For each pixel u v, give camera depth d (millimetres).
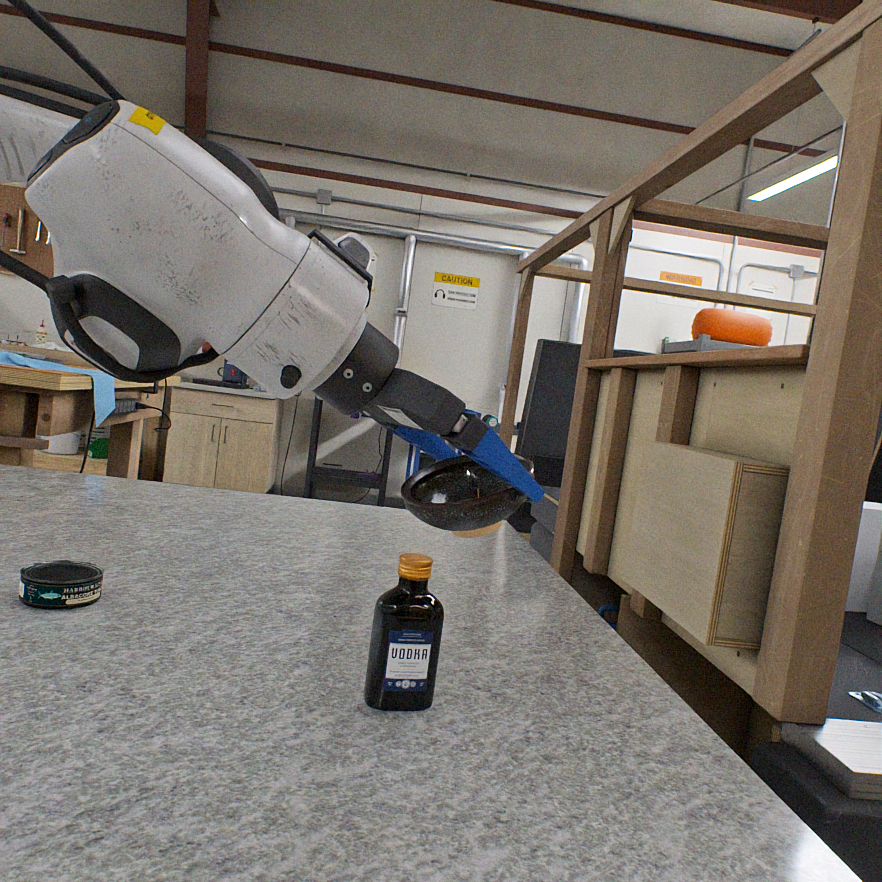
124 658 689
